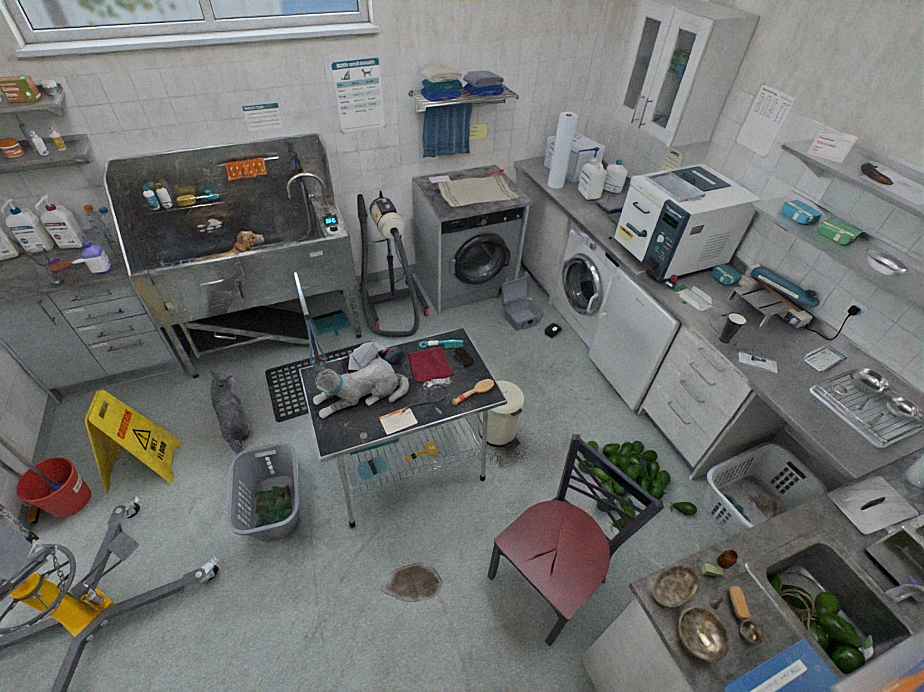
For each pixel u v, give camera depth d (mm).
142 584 2407
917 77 1910
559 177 3475
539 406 3249
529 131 3727
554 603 1965
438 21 2983
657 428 3135
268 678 2144
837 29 2120
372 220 3748
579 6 3236
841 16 2095
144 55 2573
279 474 2829
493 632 2291
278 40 2747
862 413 2126
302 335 3556
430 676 2162
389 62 3031
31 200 2824
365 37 2896
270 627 2285
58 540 2550
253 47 2726
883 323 2232
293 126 3077
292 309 3720
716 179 2716
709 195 2600
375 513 2694
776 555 1679
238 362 3469
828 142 2074
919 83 1909
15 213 2679
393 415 2213
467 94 3171
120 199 2828
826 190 2321
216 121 2899
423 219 3602
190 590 2392
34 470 2453
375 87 3098
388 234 3285
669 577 1619
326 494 2767
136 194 2990
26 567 1711
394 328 3756
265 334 3352
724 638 1460
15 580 1695
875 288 2227
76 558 2488
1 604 2329
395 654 2219
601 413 3219
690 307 2618
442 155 3595
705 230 2588
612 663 1904
